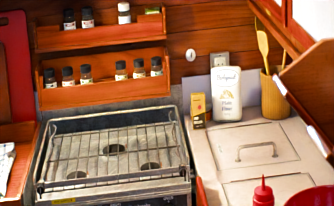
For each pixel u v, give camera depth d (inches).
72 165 84.08
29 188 78.50
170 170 74.84
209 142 85.40
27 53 90.52
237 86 88.94
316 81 41.00
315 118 41.70
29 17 89.82
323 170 75.44
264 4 72.77
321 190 58.70
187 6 91.27
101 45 89.13
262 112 91.45
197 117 88.98
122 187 77.37
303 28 57.39
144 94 89.21
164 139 89.03
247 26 92.77
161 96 89.48
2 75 90.01
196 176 80.82
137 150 82.92
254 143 79.35
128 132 90.87
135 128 90.28
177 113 87.30
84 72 88.18
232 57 93.87
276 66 92.38
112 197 75.17
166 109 95.03
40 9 89.64
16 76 91.12
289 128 87.22
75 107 93.80
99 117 94.52
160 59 88.88
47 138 94.74
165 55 88.54
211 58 92.71
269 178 74.86
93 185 75.55
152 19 88.72
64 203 74.89
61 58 91.51
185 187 75.59
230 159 80.31
